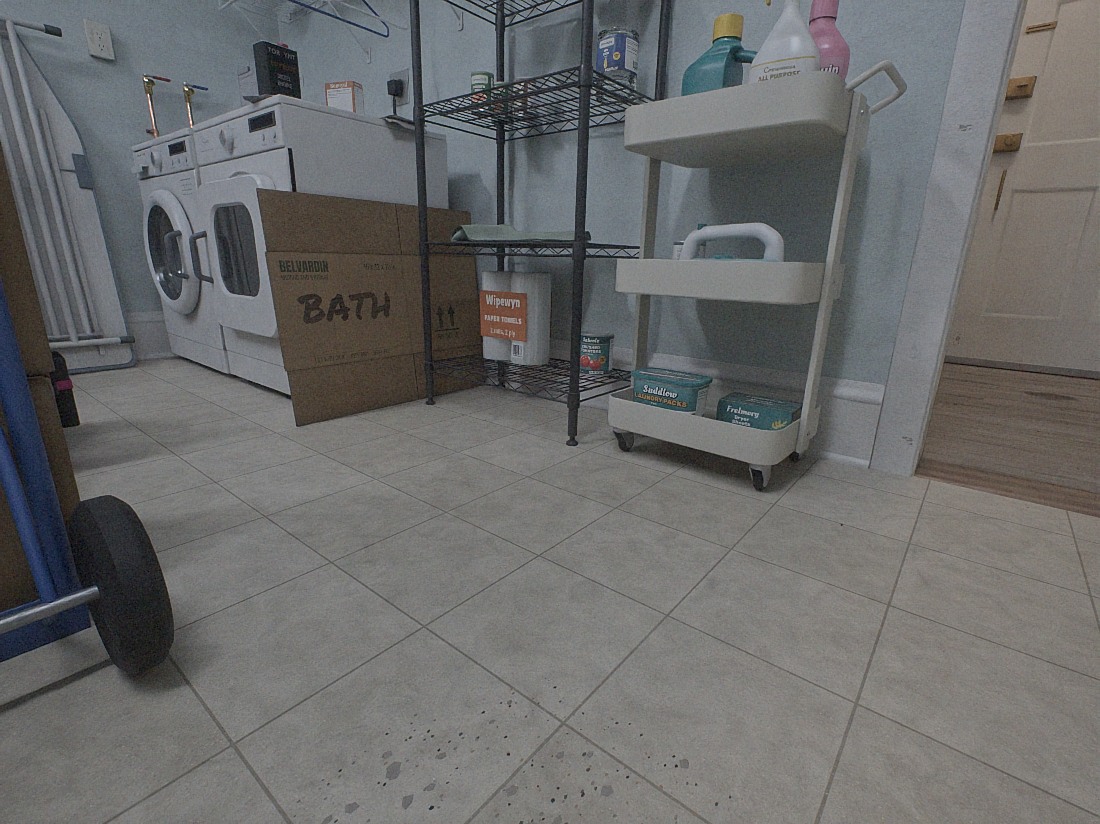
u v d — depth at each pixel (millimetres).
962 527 984
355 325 1567
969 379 2322
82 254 1996
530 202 1762
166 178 1923
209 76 2316
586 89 1139
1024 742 537
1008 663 645
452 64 1855
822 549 895
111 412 1548
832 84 872
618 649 653
